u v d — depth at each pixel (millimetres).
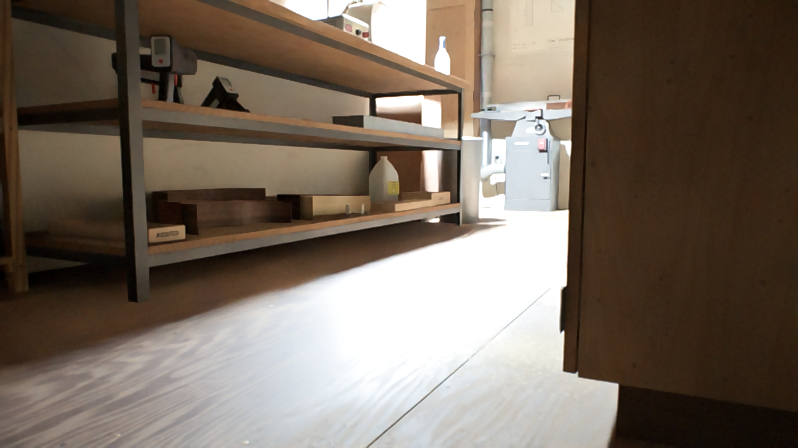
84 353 1027
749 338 631
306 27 1972
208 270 1895
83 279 1729
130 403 807
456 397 836
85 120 1457
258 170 2812
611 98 674
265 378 910
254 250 2375
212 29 1997
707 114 630
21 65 1777
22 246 1546
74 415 765
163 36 1597
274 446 684
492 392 855
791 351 614
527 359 1000
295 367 962
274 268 1938
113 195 2098
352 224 2346
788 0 585
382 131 2538
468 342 1105
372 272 1867
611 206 686
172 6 1713
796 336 610
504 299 1477
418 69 2789
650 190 664
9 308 1359
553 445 687
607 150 682
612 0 663
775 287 615
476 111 5291
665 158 654
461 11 5298
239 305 1404
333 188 3424
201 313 1323
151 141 2237
